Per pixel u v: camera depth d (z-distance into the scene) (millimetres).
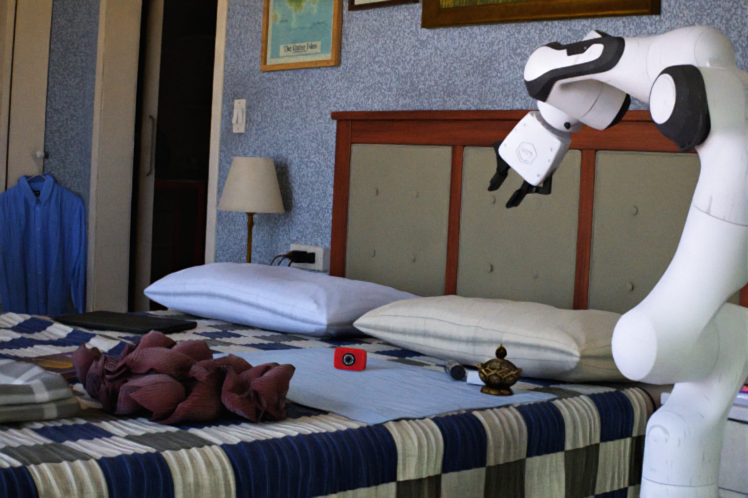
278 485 1830
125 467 1672
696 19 2780
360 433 1969
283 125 4090
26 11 5070
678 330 1607
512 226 3204
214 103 4410
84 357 2068
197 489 1734
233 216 4330
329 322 2876
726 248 1588
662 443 1664
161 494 1693
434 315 2680
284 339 2960
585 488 2328
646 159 2856
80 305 5245
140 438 1806
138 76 5520
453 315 2643
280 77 4106
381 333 2792
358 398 2222
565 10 3066
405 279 3537
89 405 2035
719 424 1660
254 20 4229
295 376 2425
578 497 2311
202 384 1922
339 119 3762
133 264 5760
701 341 1621
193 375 1980
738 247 1587
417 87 3561
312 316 2905
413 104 3574
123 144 5235
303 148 4002
